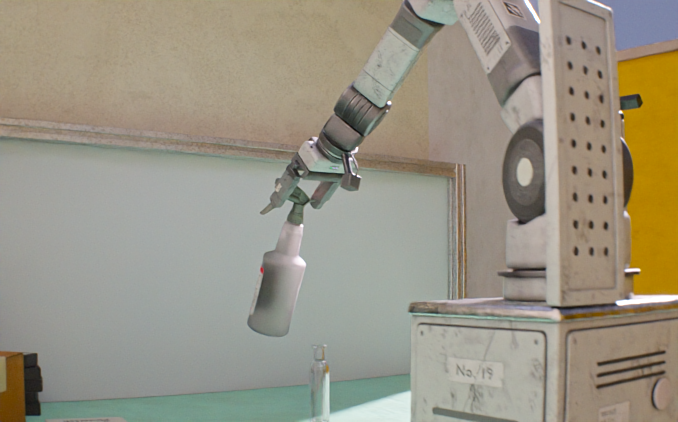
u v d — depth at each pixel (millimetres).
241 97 2014
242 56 2021
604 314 744
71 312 1658
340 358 2077
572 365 712
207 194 1873
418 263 2255
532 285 835
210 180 1880
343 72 2221
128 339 1734
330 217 2082
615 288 758
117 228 1734
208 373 1848
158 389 1769
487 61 982
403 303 2215
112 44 1802
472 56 2553
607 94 772
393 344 2186
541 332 720
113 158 1736
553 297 706
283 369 1972
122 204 1744
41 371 1608
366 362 2127
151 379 1760
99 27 1782
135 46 1838
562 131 717
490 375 763
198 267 1849
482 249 2530
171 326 1799
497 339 759
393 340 2187
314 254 2046
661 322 811
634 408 775
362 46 2269
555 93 715
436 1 1121
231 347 1889
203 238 1861
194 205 1852
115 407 1598
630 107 1831
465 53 2534
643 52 5473
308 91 2144
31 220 1616
